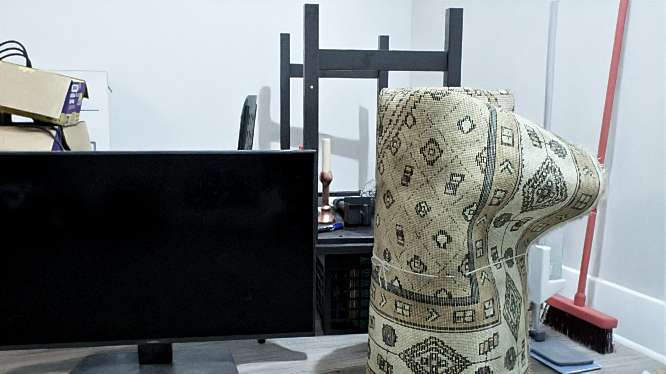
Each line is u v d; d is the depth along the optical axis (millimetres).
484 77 2640
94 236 1680
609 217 2039
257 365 1795
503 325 1465
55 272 1679
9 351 1878
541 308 2287
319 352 1889
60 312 1695
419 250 1386
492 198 1356
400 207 1425
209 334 1762
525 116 2405
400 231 1426
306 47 1840
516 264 1576
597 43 2054
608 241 2047
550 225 1557
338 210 2441
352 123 3169
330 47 3075
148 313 1729
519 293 1554
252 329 1778
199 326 1755
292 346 1933
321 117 3107
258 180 1721
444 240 1355
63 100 1925
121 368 1740
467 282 1388
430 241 1366
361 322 2047
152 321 1734
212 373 1713
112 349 1899
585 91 2112
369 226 2197
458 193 1339
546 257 1876
